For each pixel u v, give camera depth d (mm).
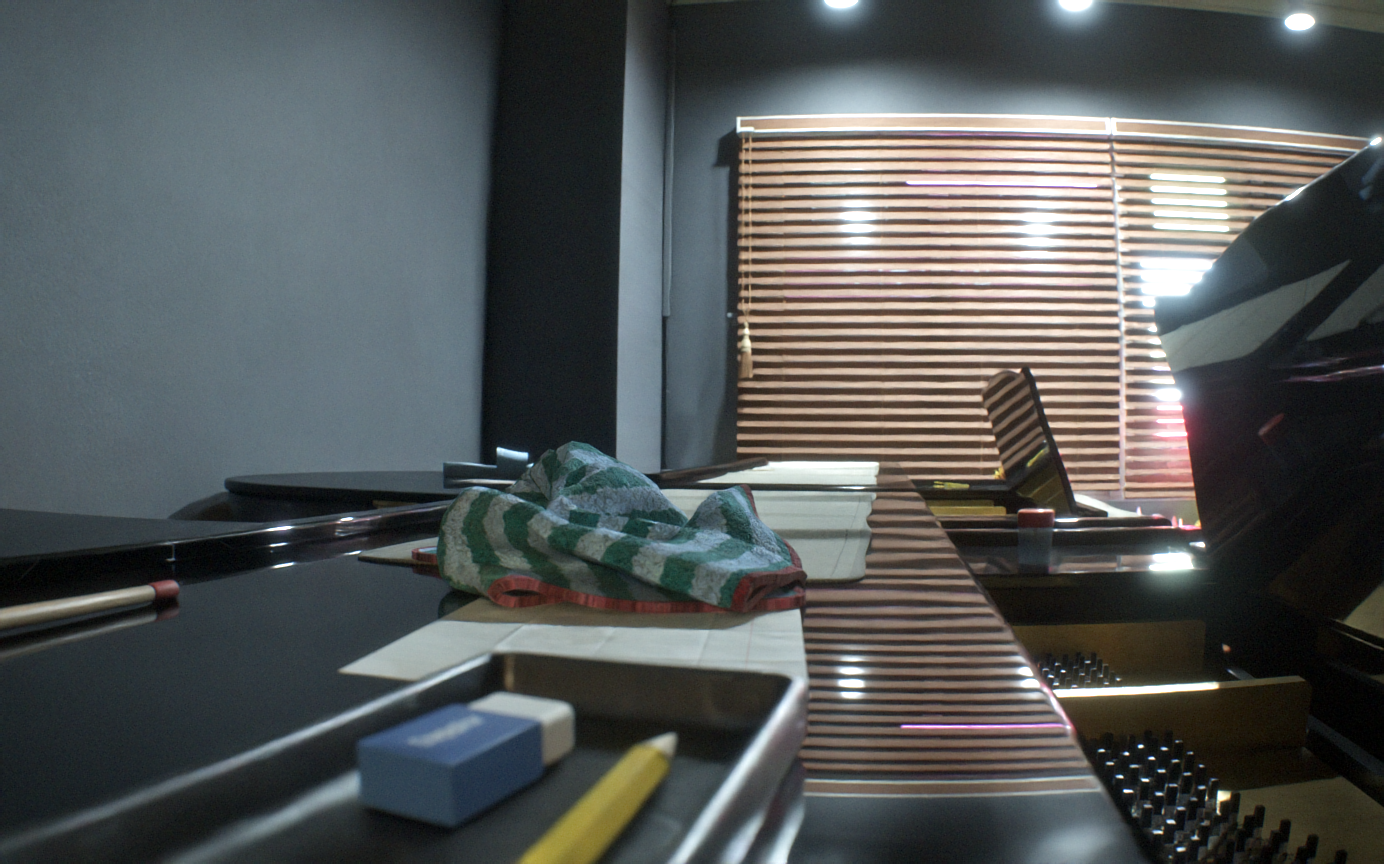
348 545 547
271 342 1931
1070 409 3326
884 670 273
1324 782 492
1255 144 3225
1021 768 180
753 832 145
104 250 1407
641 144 3305
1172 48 3343
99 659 230
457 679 200
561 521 394
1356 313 443
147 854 107
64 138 1283
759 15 3636
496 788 154
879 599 400
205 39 1628
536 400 3079
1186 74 3330
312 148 2056
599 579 399
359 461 2308
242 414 1828
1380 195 381
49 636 247
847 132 3511
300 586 390
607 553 376
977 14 3487
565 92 3113
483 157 3047
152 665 233
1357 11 3143
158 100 1513
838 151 3517
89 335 1379
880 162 3490
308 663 257
